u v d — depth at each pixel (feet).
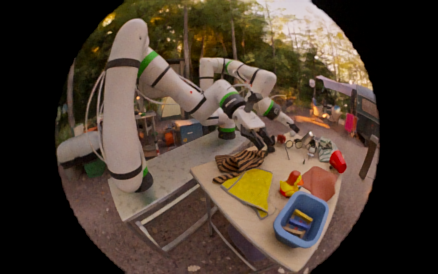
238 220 0.940
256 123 1.439
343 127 13.585
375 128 4.109
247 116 1.465
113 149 0.742
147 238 1.256
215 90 1.713
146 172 1.624
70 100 4.848
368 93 4.554
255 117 1.531
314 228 0.556
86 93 13.143
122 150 0.796
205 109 1.810
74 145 2.641
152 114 5.622
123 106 0.755
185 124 7.249
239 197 1.198
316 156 1.869
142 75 1.208
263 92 1.922
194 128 7.607
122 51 0.556
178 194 1.745
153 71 1.220
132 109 0.874
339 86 12.795
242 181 1.358
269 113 2.040
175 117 14.285
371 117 4.868
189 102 1.669
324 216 0.550
